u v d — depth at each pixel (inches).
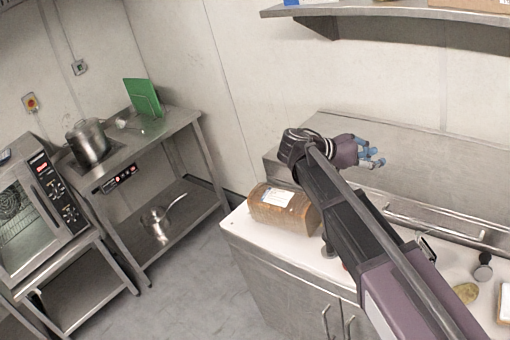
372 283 16.03
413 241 17.36
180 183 111.16
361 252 18.31
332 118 58.15
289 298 49.13
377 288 15.70
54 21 73.46
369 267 16.81
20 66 69.84
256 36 63.77
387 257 17.01
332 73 57.56
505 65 36.32
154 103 84.41
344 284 36.77
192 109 86.46
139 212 102.91
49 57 75.51
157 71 95.31
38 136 78.48
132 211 106.52
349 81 56.19
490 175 37.35
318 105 63.95
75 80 83.12
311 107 65.41
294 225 43.03
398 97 51.53
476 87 41.28
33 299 82.90
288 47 60.44
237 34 66.65
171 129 80.07
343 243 19.57
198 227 103.48
